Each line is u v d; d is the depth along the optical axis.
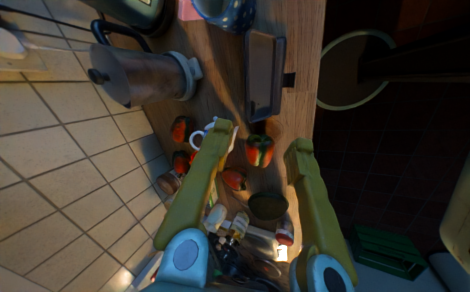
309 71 0.238
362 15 0.731
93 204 0.383
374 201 1.181
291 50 0.235
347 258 0.061
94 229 0.387
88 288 0.381
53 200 0.319
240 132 0.363
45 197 0.311
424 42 0.335
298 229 0.449
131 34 0.256
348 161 1.116
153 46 0.350
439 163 0.883
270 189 0.416
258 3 0.224
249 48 0.193
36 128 0.296
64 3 0.321
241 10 0.191
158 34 0.315
